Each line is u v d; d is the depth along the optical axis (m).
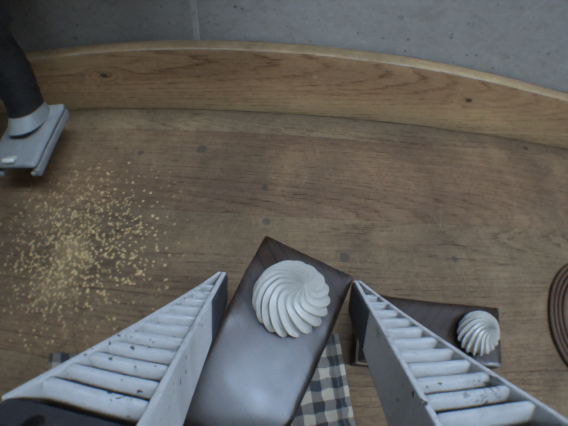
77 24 0.319
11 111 0.267
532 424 0.071
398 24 0.332
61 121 0.314
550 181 0.401
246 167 0.368
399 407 0.091
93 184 0.341
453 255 0.329
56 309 0.265
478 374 0.089
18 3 0.288
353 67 0.356
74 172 0.347
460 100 0.385
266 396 0.145
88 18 0.315
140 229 0.318
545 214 0.369
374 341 0.127
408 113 0.409
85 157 0.360
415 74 0.359
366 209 0.351
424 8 0.313
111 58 0.339
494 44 0.338
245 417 0.139
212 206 0.339
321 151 0.388
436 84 0.368
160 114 0.403
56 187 0.335
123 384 0.077
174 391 0.085
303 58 0.349
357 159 0.386
